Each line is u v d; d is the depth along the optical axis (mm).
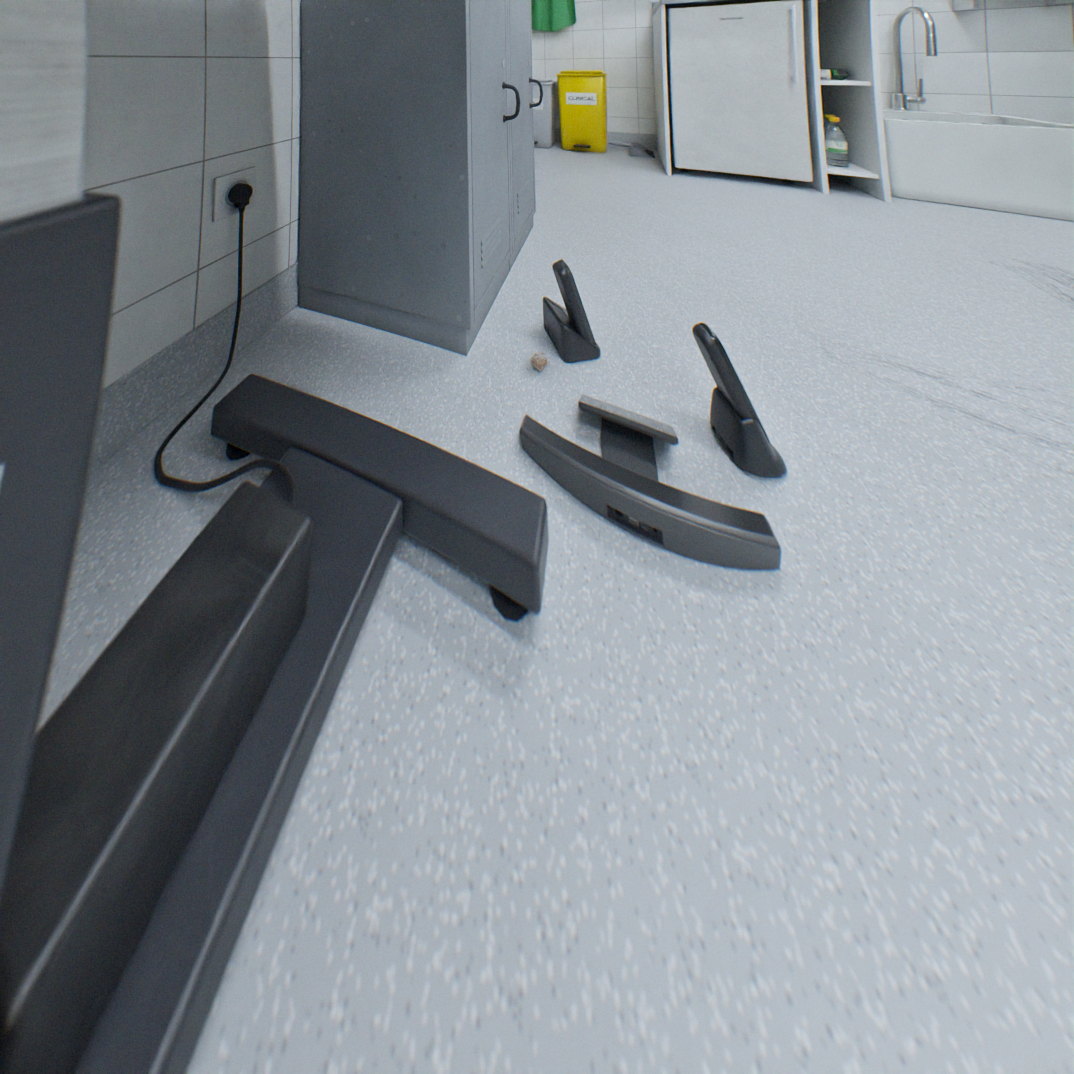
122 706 337
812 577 503
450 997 330
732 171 1832
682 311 909
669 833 371
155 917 322
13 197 226
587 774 387
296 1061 322
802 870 368
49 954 278
